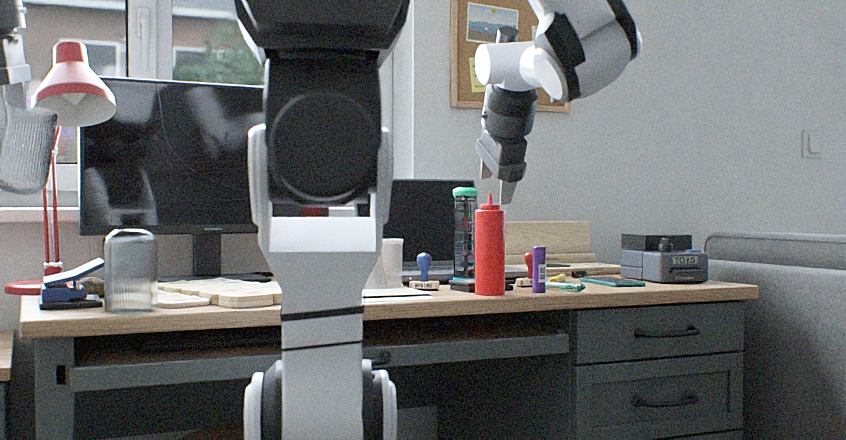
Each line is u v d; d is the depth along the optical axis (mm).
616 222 2497
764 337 1914
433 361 1545
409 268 1993
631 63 2505
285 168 910
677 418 1778
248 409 1153
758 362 1932
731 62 2651
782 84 2735
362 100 970
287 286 1130
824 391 1772
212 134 1860
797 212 2771
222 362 1398
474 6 2287
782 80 2734
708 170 2625
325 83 985
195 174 1845
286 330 1133
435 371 2210
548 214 2406
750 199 2693
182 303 1425
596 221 2469
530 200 2383
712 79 2624
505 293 1664
